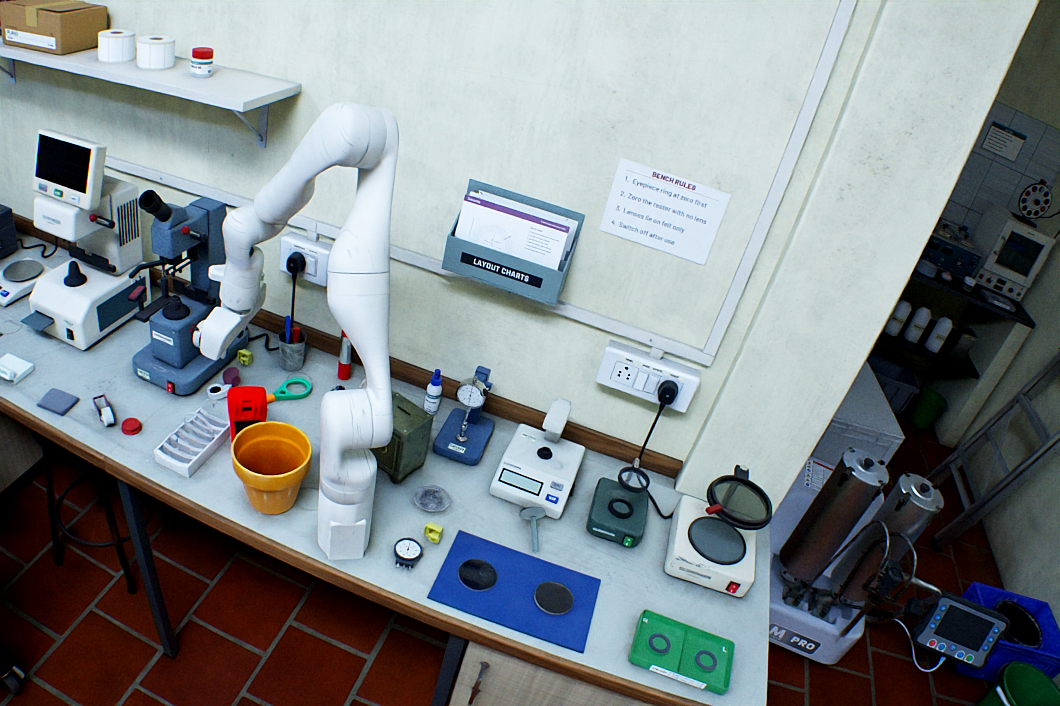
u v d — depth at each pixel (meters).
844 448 2.685
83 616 1.647
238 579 1.908
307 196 1.014
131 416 1.280
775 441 1.360
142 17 1.302
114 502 1.996
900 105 0.983
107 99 1.434
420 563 1.176
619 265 1.314
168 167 1.484
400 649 1.860
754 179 1.160
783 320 1.228
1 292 1.445
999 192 3.235
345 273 0.939
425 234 1.394
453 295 1.449
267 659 1.722
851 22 0.980
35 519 1.843
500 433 1.516
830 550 1.957
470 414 1.469
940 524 2.866
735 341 1.325
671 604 1.219
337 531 1.095
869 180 1.059
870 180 1.058
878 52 0.954
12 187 1.671
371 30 1.203
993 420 2.711
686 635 1.146
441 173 1.317
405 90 1.249
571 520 1.346
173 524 1.978
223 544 1.995
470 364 1.526
